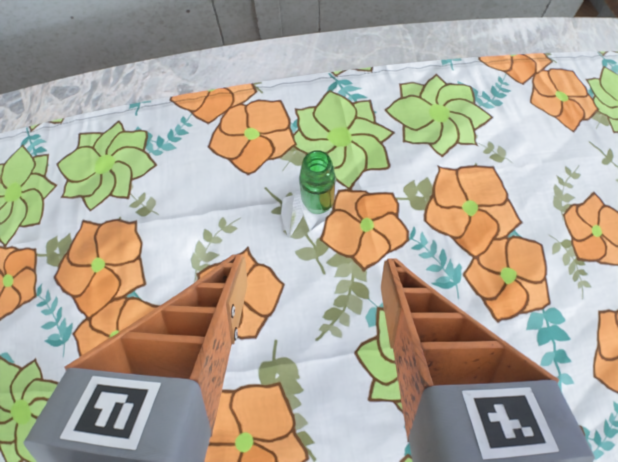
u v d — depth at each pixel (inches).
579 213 10.05
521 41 12.39
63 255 9.93
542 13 19.51
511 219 10.03
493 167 10.60
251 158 10.83
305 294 9.46
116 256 9.89
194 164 10.81
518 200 10.22
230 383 8.74
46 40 16.26
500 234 9.89
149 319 4.44
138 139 11.17
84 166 10.90
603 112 11.28
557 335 8.91
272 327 9.20
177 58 12.31
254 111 11.40
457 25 12.64
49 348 9.05
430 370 4.22
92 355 3.82
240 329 9.19
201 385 3.70
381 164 10.68
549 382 3.52
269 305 9.39
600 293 9.23
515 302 9.25
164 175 10.71
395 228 10.02
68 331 9.20
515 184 10.39
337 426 8.37
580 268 9.50
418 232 9.96
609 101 11.44
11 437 8.23
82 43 16.97
